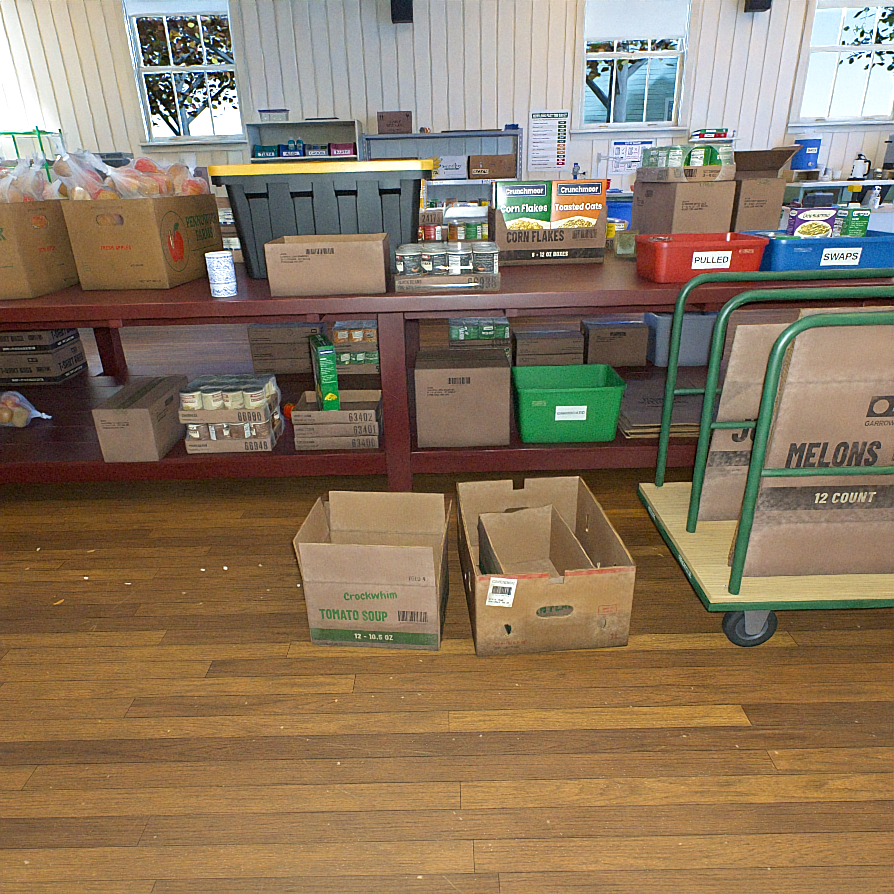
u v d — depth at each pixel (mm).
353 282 1852
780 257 1861
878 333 1231
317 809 1189
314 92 6900
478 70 6822
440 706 1411
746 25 6666
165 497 2383
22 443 2494
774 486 1386
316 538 1640
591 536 1821
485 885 1054
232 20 6624
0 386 3215
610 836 1125
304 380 3169
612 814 1164
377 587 1512
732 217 2240
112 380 3260
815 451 1347
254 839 1138
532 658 1542
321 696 1448
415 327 3325
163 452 2329
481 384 2249
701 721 1353
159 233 1987
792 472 1321
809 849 1095
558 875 1066
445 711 1397
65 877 1085
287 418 2673
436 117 6997
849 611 1672
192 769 1277
